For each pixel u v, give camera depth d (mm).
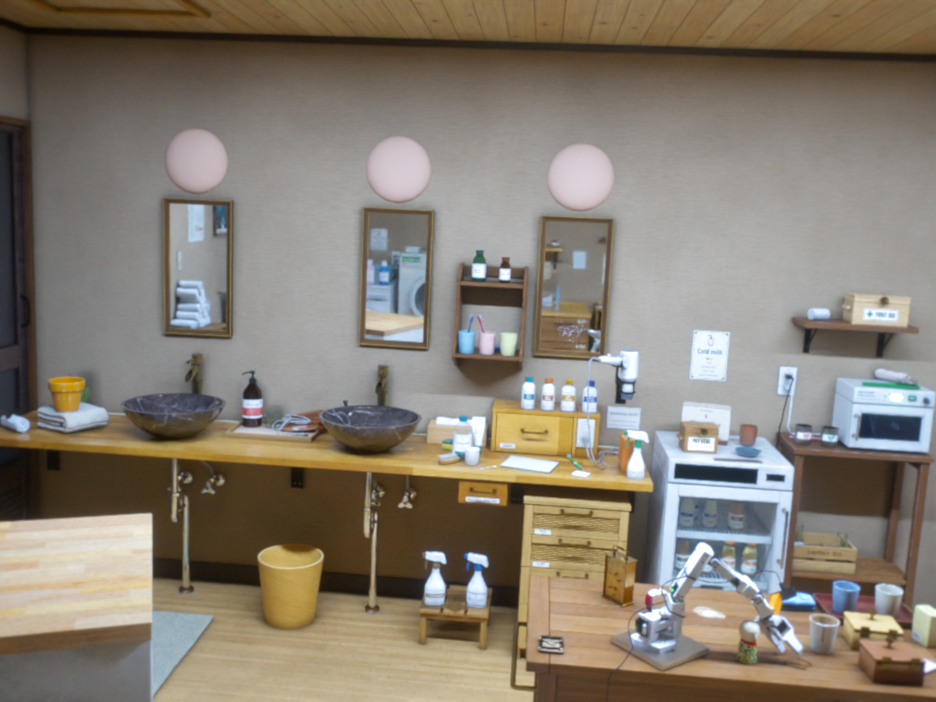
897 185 3678
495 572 4072
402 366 3975
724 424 3640
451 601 3727
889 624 2223
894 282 3734
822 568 3687
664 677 2053
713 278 3798
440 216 3865
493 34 3596
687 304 3823
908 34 3250
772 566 3432
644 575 3928
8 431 3745
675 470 3412
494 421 3763
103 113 3935
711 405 3698
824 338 3792
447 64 3772
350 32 3691
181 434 3686
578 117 3754
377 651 3597
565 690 2111
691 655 2113
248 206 3935
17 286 4003
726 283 3796
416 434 4010
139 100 3912
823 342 3795
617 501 3499
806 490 3891
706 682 2045
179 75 3881
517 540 4041
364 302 3932
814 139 3682
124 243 4010
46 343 4111
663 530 3458
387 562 4113
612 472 3552
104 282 4045
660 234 3792
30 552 2065
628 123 3739
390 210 3853
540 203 3819
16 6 3483
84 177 3984
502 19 3313
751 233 3758
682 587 2118
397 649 3621
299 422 3902
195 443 3694
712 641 2217
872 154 3669
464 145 3813
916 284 3727
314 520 4116
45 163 3991
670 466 3413
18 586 1884
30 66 3934
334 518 4106
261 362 4031
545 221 3807
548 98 3754
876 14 2974
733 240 3768
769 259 3766
